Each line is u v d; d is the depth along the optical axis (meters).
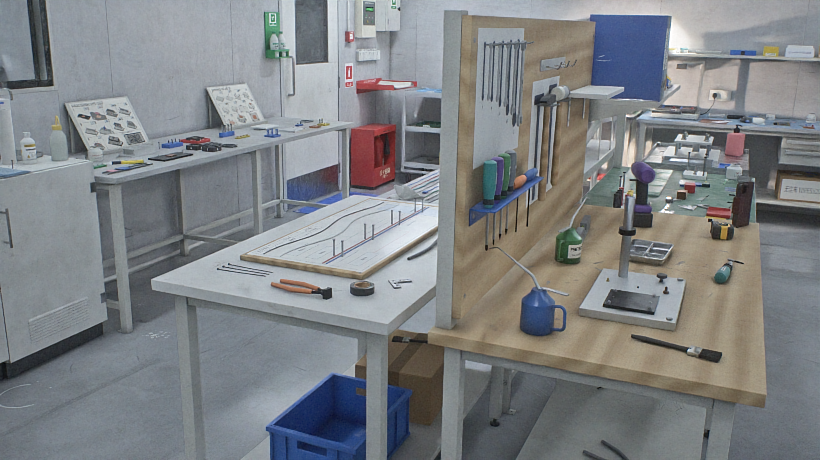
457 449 1.787
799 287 4.616
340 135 6.943
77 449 2.745
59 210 3.373
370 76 7.372
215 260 2.179
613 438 2.505
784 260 5.154
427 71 7.593
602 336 1.691
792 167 6.452
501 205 1.692
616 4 6.721
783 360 3.589
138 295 4.292
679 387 1.498
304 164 6.436
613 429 2.561
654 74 2.838
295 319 1.891
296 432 2.186
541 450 2.427
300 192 6.430
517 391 3.244
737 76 6.460
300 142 6.334
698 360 1.576
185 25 4.869
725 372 1.523
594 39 2.880
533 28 1.966
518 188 1.871
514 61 1.793
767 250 5.382
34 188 3.236
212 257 2.207
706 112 6.528
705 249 2.372
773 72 6.341
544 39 2.086
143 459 2.691
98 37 4.226
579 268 2.165
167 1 4.691
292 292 1.933
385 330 1.748
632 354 1.600
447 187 1.633
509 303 1.883
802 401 3.193
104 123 4.222
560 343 1.650
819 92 6.238
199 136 4.640
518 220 2.063
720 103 6.565
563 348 1.625
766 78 6.374
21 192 3.178
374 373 1.826
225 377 3.324
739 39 6.388
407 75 7.691
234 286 1.969
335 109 6.814
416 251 2.299
